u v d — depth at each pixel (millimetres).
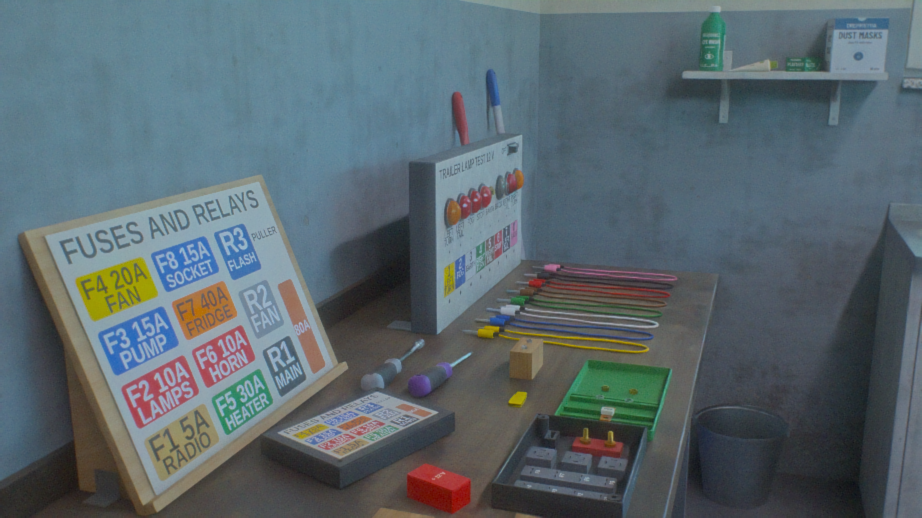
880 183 2680
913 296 2227
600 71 2873
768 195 2791
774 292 2850
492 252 1815
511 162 1904
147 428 968
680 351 1445
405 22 1832
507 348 1462
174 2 1118
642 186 2911
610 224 2973
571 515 920
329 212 1567
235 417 1103
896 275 2451
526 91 2803
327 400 1244
